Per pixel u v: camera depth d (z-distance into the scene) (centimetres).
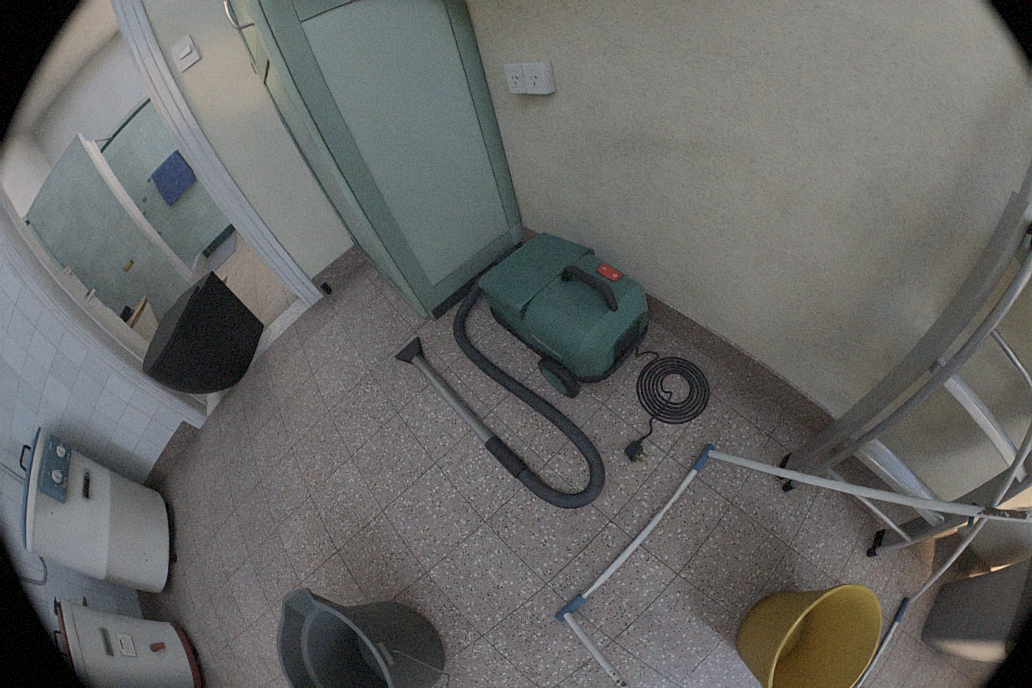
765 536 51.6
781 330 55.4
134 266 116.9
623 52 39.0
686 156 47.3
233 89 51.1
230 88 50.0
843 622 25.7
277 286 140.4
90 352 39.2
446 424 81.5
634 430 72.6
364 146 56.1
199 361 79.8
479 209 89.9
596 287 62.5
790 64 22.5
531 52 50.3
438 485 72.4
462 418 78.5
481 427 75.9
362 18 36.0
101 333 45.0
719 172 44.7
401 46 45.9
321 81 40.0
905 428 36.0
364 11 35.0
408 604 55.6
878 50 11.0
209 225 212.4
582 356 64.7
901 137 16.3
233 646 40.8
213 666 32.0
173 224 175.7
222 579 56.1
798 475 41.6
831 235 35.0
